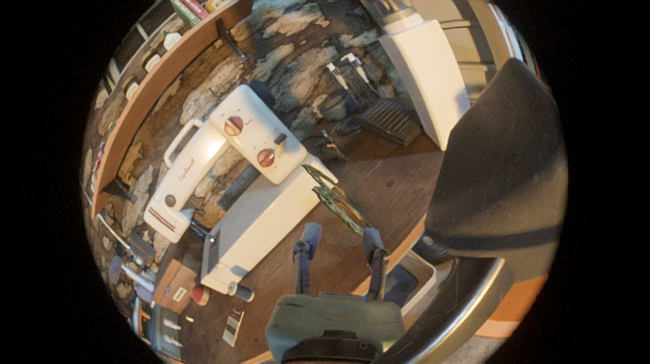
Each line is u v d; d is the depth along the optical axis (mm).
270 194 360
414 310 655
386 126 351
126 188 469
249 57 568
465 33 410
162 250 601
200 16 286
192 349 256
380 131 367
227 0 307
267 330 50
